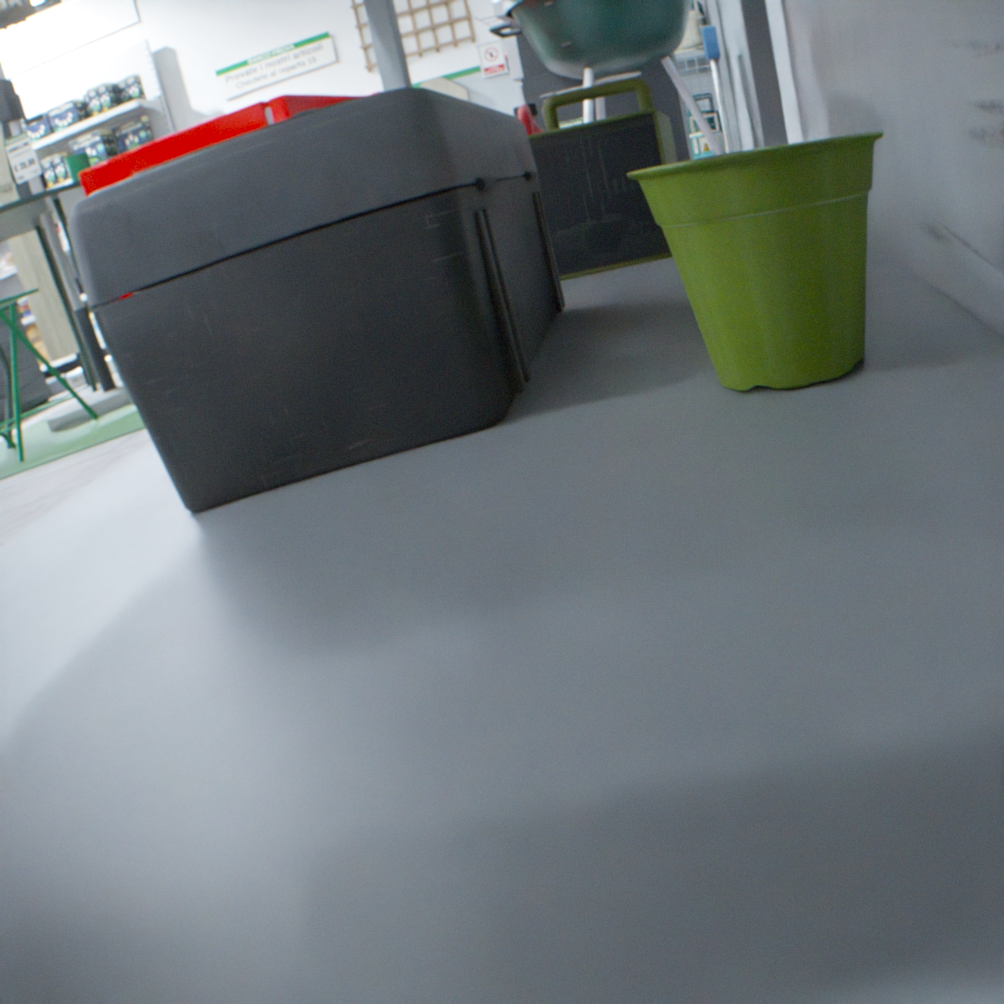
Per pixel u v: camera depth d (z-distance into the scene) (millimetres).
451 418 441
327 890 170
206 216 358
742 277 381
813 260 380
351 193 370
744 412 398
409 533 338
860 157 368
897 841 164
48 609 355
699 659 227
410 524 347
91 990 149
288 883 173
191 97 4933
